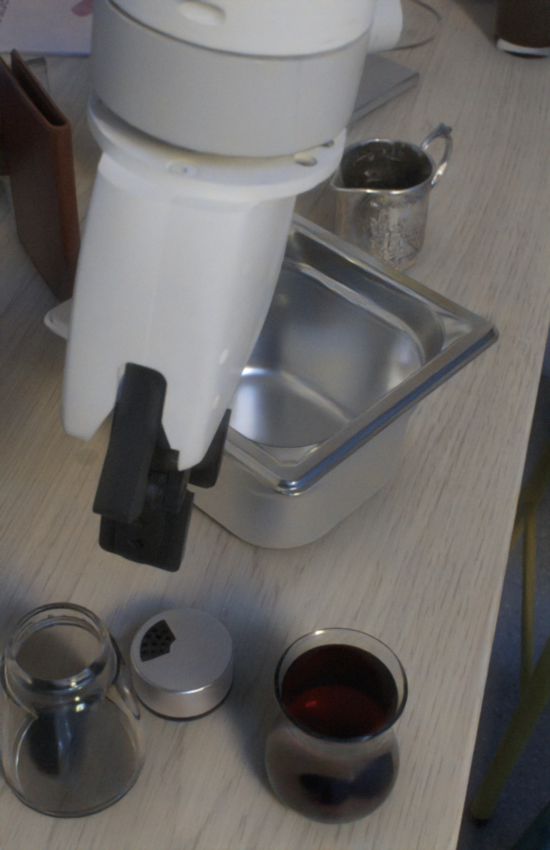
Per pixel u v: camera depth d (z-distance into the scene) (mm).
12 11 1043
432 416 702
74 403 368
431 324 617
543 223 843
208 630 562
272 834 517
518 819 1331
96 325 346
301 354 701
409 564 623
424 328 622
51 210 714
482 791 1297
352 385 682
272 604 603
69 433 380
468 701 566
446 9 1074
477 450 683
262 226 337
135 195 319
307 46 298
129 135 330
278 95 304
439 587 613
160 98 307
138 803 526
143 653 563
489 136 923
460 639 591
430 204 856
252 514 600
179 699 541
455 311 611
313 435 688
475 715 561
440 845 515
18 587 608
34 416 695
